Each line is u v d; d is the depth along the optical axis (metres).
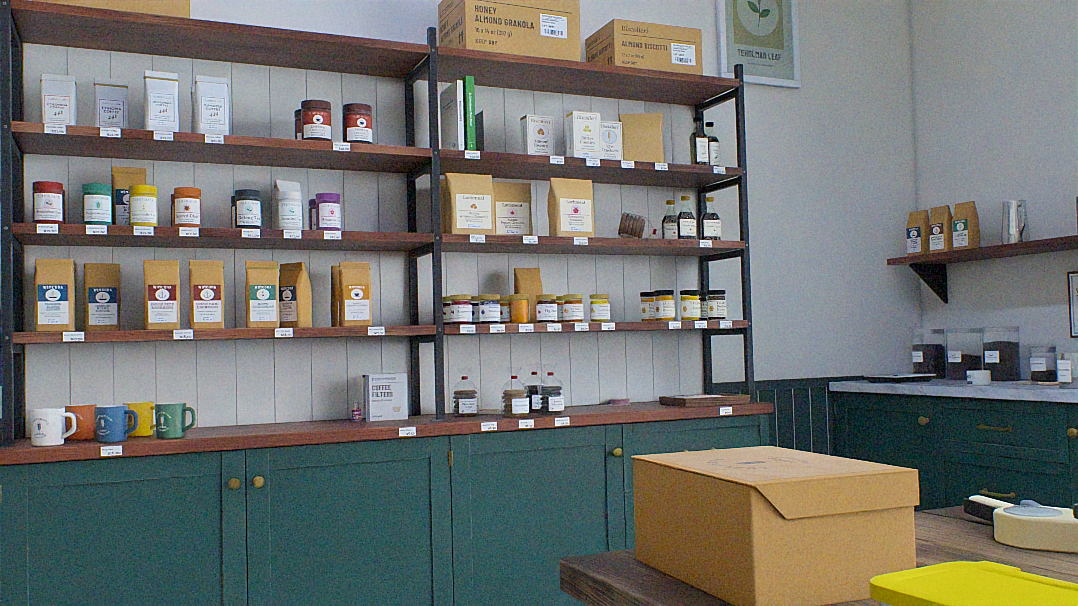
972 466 3.317
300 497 2.695
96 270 2.720
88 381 2.810
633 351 3.582
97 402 2.817
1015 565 1.090
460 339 3.298
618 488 3.112
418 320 3.212
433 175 2.976
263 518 2.644
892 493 0.980
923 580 0.761
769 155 3.903
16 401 2.708
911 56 4.253
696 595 0.999
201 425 2.935
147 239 2.698
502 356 3.360
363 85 3.195
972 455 3.308
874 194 4.129
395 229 3.219
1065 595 0.707
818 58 4.033
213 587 2.588
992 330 3.625
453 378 3.281
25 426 2.737
